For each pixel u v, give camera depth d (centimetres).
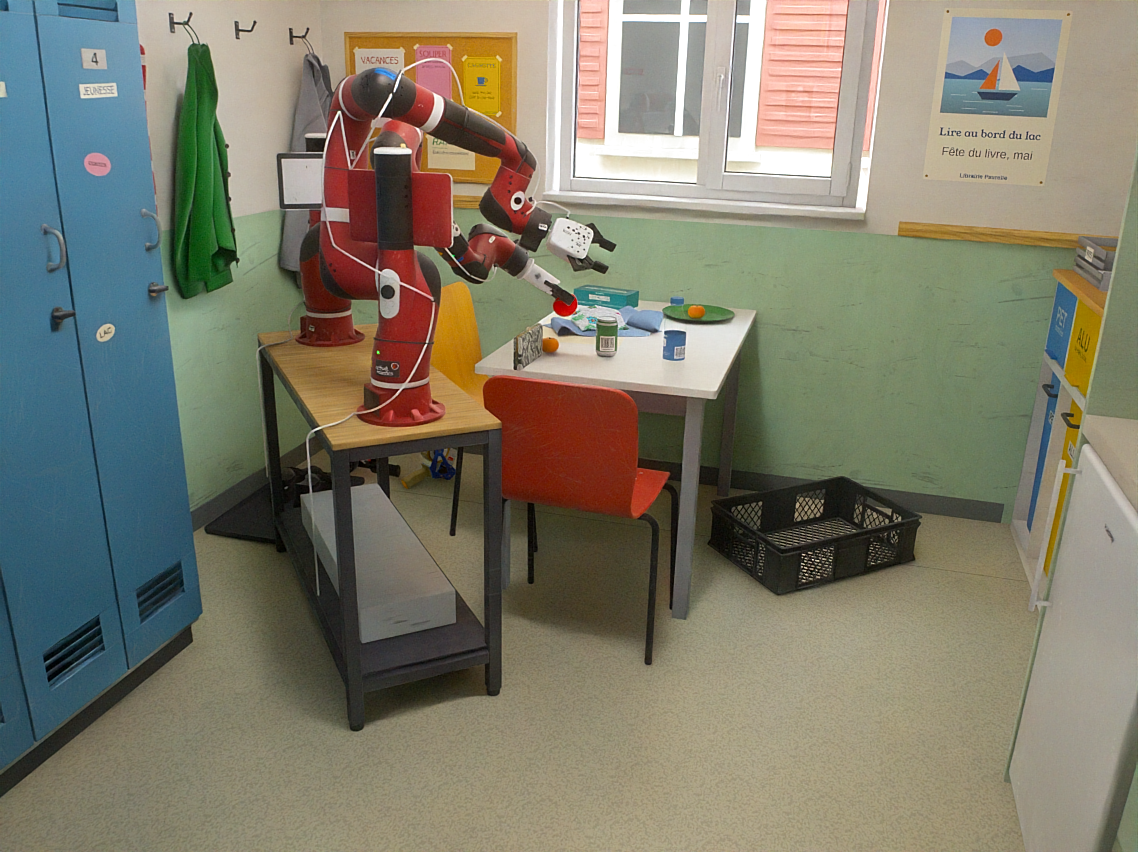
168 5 285.3
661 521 347.7
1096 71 300.0
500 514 227.0
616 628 276.4
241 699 238.4
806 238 342.0
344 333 283.8
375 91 203.6
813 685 251.4
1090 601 168.0
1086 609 169.7
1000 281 328.0
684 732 231.3
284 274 365.0
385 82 203.6
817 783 214.6
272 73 341.5
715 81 338.0
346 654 220.0
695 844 195.8
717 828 200.4
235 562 308.0
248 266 341.9
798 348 355.2
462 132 217.8
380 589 244.3
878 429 356.1
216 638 264.7
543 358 278.9
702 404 259.0
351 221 213.9
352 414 217.9
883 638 274.6
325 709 235.8
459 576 303.7
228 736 224.4
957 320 336.0
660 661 260.6
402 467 390.9
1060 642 184.0
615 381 259.6
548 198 358.0
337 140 217.8
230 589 291.2
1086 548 174.5
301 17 354.6
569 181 366.4
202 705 235.4
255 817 199.3
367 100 205.4
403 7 356.6
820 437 363.4
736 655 264.4
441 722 232.4
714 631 276.2
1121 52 296.3
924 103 317.3
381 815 201.3
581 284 371.1
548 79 351.0
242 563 307.5
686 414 261.0
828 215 331.7
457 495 325.9
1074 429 287.6
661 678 252.9
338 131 217.7
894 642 272.6
